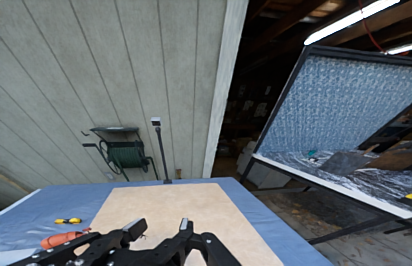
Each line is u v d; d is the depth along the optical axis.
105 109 0.791
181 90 0.767
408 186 0.646
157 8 0.531
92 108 0.778
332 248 1.146
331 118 1.030
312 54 0.681
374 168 0.868
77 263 0.050
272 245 0.402
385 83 0.876
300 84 0.794
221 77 0.733
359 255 1.092
